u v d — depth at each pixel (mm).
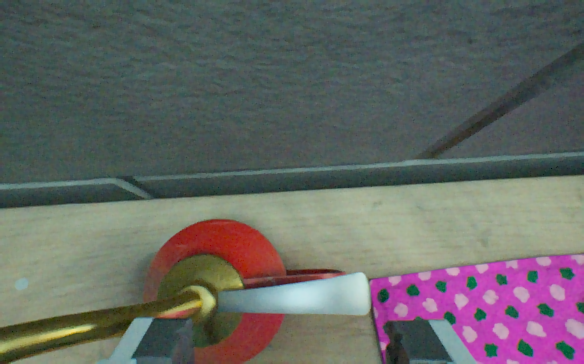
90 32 100
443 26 107
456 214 289
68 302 268
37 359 260
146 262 276
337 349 264
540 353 263
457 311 268
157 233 281
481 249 283
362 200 290
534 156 284
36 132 168
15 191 280
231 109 156
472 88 151
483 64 131
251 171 276
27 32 99
